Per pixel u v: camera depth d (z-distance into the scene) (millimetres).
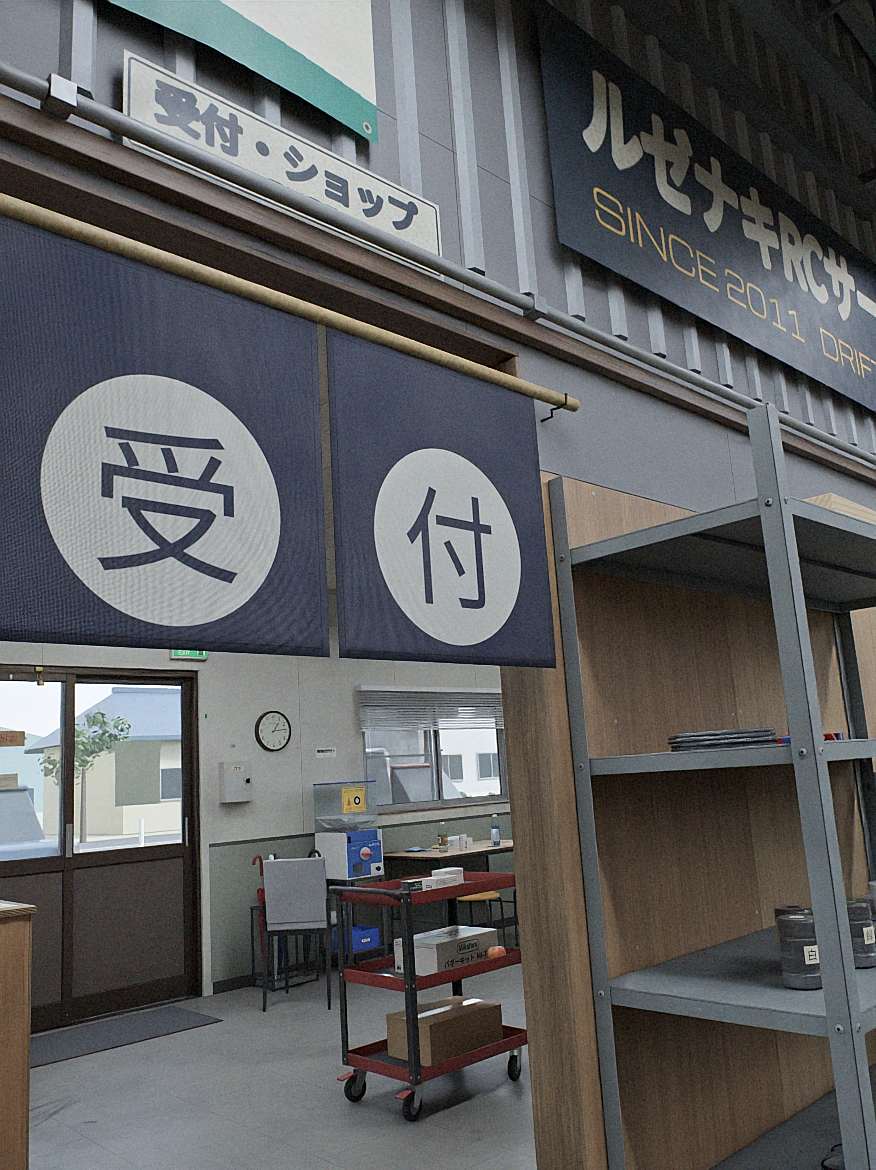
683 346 2231
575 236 1908
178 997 5743
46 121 1151
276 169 1412
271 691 6535
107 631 1068
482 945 3944
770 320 2497
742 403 2281
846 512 1622
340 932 3847
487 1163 3041
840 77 2713
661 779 1838
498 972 5954
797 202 2800
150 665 5949
